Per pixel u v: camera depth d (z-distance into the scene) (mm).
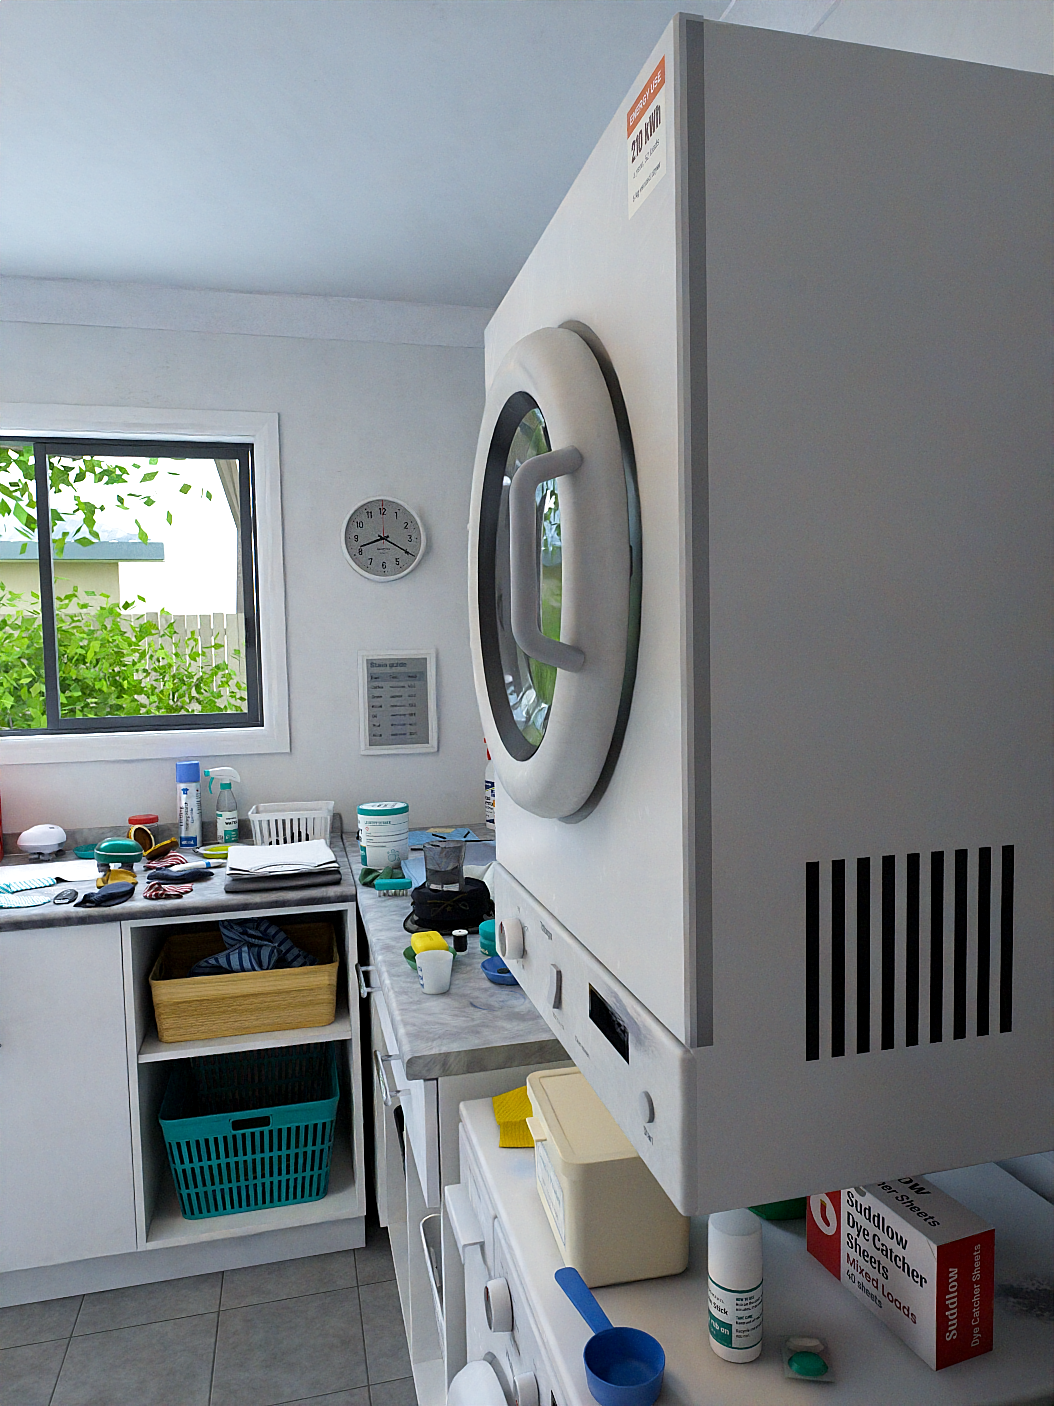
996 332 659
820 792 644
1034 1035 699
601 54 1575
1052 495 678
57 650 2659
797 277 619
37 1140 2002
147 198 2037
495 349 1110
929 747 663
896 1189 813
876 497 642
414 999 1435
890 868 660
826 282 624
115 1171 2045
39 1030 1992
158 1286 2129
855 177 626
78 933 2001
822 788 644
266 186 1997
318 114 1734
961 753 670
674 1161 645
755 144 607
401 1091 1393
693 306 602
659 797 659
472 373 2821
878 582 646
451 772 2871
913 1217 772
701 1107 634
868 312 633
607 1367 750
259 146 1839
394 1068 1631
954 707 667
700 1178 637
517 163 1925
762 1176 649
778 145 611
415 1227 1702
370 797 2814
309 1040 2146
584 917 842
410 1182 1695
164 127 1764
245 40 1519
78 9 1435
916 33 1172
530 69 1612
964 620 665
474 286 2572
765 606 626
